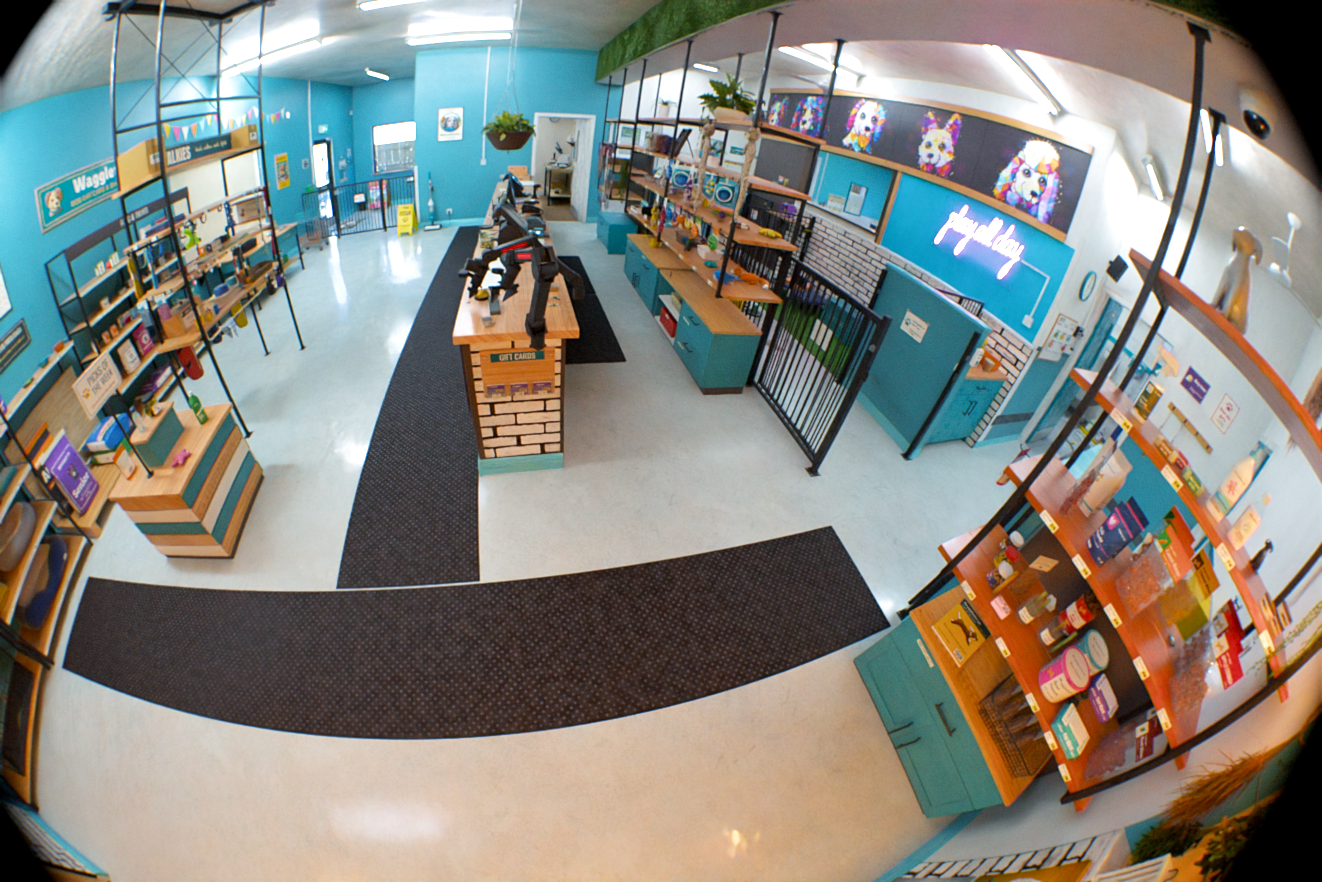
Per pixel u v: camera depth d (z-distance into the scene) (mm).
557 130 8417
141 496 1077
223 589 1429
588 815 1146
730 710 1532
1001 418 3107
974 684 1076
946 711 1098
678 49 2670
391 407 2700
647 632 1784
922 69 2400
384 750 1171
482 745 1293
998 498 2786
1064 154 1652
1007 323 2747
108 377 848
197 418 1462
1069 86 1071
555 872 947
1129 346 3413
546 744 1346
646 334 3925
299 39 2098
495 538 2056
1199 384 1325
